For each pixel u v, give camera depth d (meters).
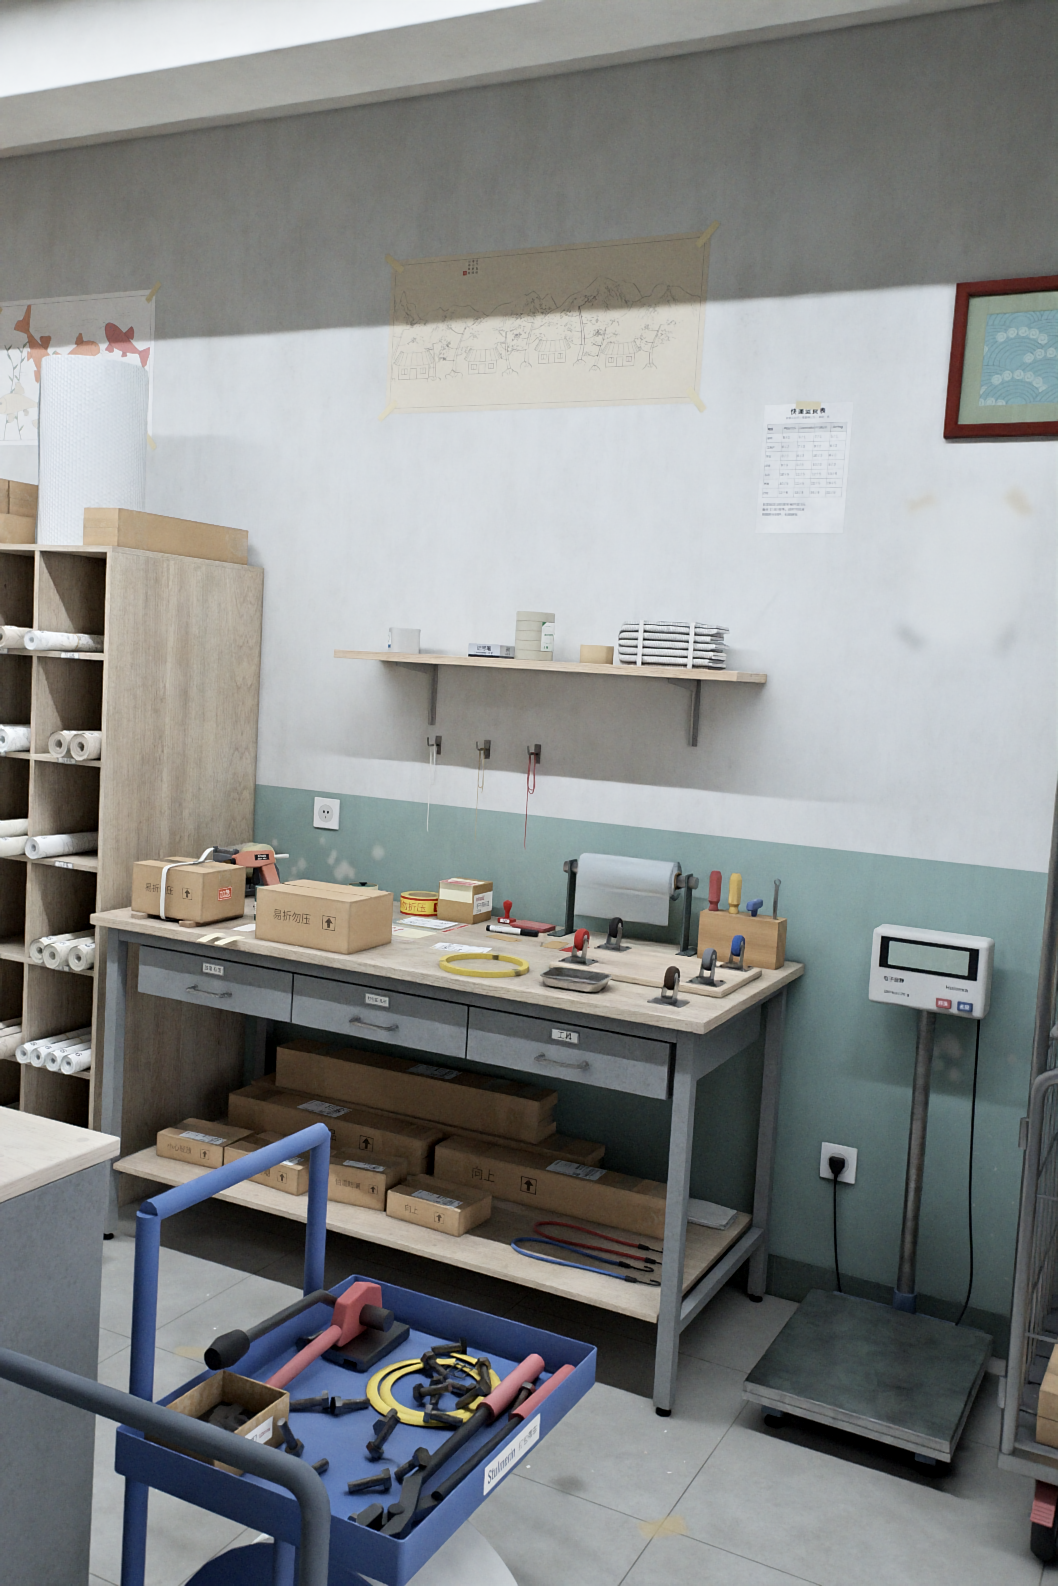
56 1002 3.739
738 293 3.291
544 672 3.575
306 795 3.937
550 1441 2.688
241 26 2.856
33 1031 3.676
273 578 3.952
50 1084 3.748
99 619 3.749
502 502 3.605
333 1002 3.111
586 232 3.460
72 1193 1.588
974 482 3.070
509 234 3.557
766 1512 2.505
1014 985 3.084
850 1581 2.332
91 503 3.666
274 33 2.820
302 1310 1.594
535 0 2.557
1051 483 2.998
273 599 3.956
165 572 3.606
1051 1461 2.390
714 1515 2.487
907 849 3.177
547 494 3.545
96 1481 2.484
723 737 3.364
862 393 3.171
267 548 3.956
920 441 3.118
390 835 3.815
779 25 3.154
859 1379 2.789
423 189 3.664
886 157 3.122
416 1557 1.262
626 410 3.435
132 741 3.555
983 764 3.091
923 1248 3.207
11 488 3.924
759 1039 3.360
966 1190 3.156
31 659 3.870
